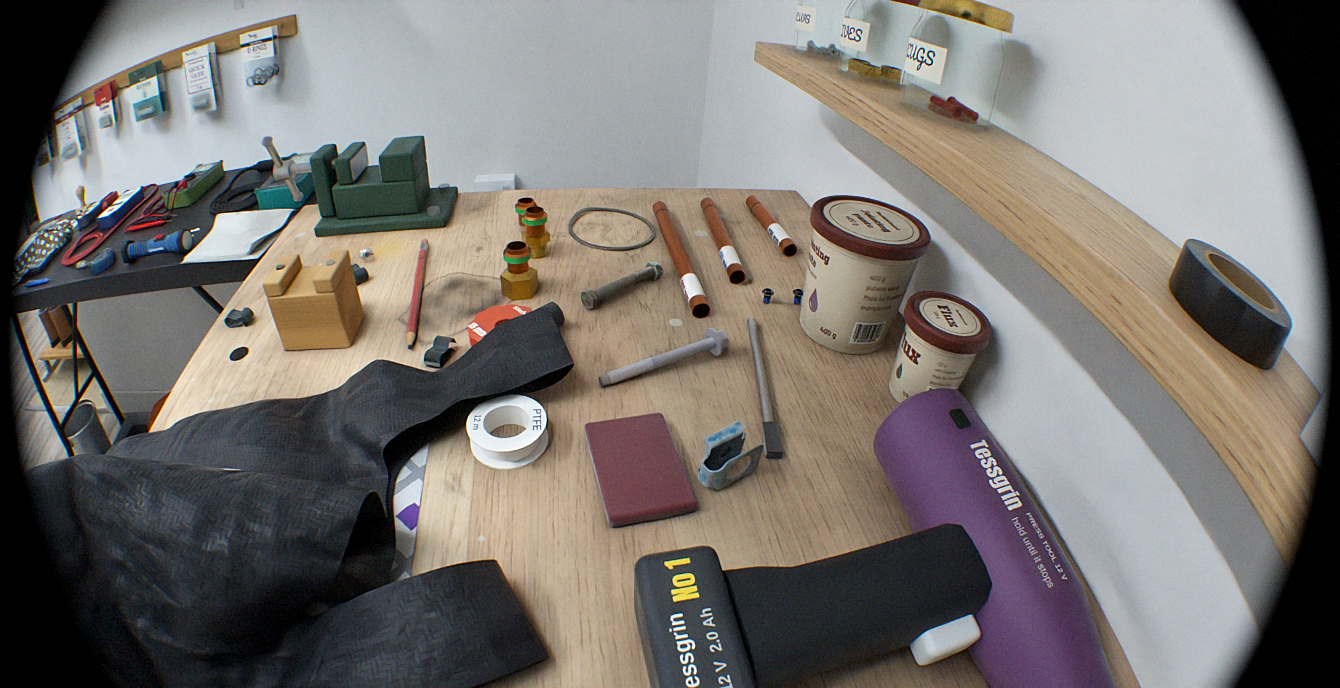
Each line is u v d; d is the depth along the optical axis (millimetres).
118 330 1144
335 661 190
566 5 977
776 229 573
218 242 716
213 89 849
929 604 211
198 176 880
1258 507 100
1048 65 283
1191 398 134
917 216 457
